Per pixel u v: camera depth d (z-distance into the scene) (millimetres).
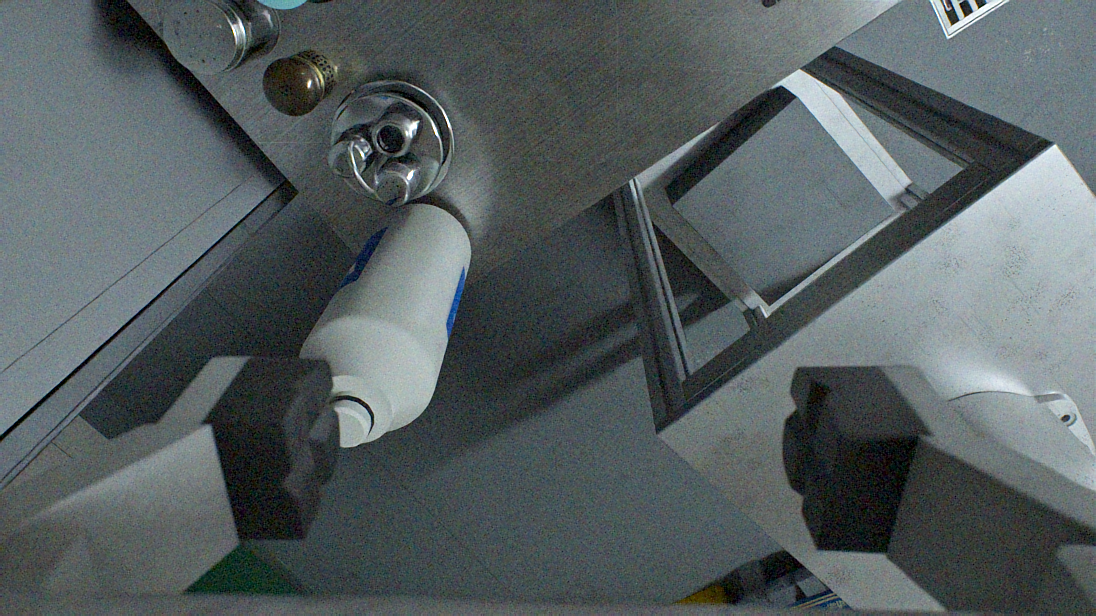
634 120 597
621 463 1886
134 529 78
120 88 572
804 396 94
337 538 2032
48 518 70
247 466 87
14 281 404
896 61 1429
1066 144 1491
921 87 773
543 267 1647
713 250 1455
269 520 90
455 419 1841
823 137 1248
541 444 1867
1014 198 588
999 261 613
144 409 1856
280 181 699
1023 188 585
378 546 2040
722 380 682
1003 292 625
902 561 87
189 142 610
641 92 587
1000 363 656
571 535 2001
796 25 561
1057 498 71
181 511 83
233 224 600
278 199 685
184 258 529
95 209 482
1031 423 639
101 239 473
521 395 1802
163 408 1852
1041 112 1464
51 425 381
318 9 567
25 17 525
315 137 611
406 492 1951
